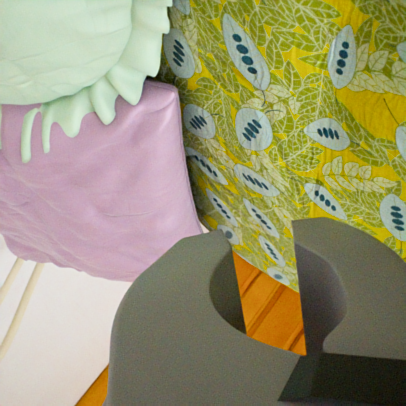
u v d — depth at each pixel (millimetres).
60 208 770
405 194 503
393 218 547
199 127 694
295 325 2075
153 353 107
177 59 611
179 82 647
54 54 538
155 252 863
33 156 679
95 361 1983
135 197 725
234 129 629
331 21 413
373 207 556
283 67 485
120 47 557
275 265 917
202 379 98
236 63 528
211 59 557
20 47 517
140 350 109
